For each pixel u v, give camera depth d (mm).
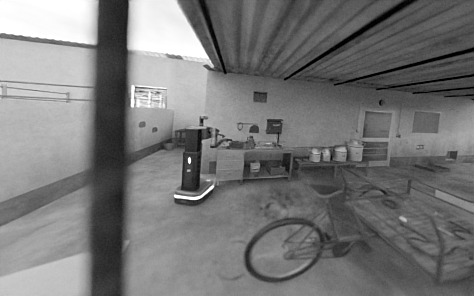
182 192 1874
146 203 1896
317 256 1127
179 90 5114
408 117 3946
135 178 2557
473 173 3665
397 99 3816
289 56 1874
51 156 1793
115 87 309
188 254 1249
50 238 1336
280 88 3091
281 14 1075
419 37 1308
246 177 2531
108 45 296
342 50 1606
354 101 3526
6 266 1091
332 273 1152
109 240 325
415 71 2207
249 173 2707
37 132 1650
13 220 1516
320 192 1066
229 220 1666
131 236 1398
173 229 1503
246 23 1237
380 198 1726
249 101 2966
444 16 1028
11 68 4130
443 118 4248
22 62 4171
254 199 2099
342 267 1202
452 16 1005
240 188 2388
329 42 1489
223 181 2602
